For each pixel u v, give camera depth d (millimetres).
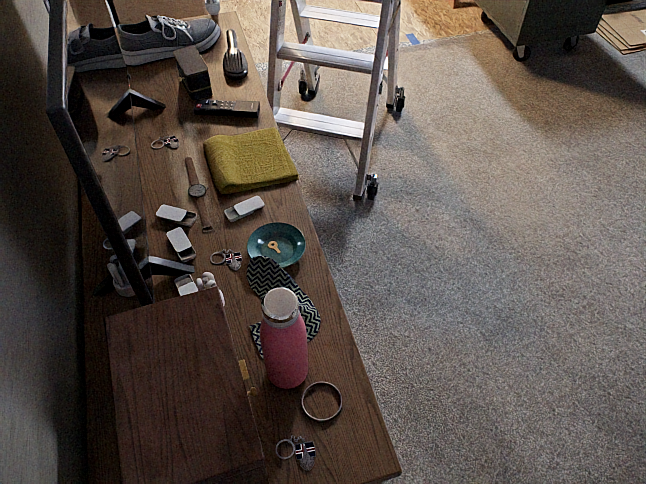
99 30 1045
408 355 1859
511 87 2778
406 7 3260
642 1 3303
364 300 1994
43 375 798
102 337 981
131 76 1464
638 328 1923
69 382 901
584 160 2448
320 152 2480
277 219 1153
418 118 2628
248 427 738
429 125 2596
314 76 2639
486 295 2007
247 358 956
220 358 801
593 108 2675
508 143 2518
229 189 1196
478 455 1654
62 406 845
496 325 1930
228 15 1654
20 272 799
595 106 2684
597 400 1761
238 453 717
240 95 1414
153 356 803
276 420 888
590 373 1818
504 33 2847
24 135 958
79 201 1239
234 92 1421
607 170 2409
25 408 712
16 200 848
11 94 938
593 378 1807
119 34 1438
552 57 2941
